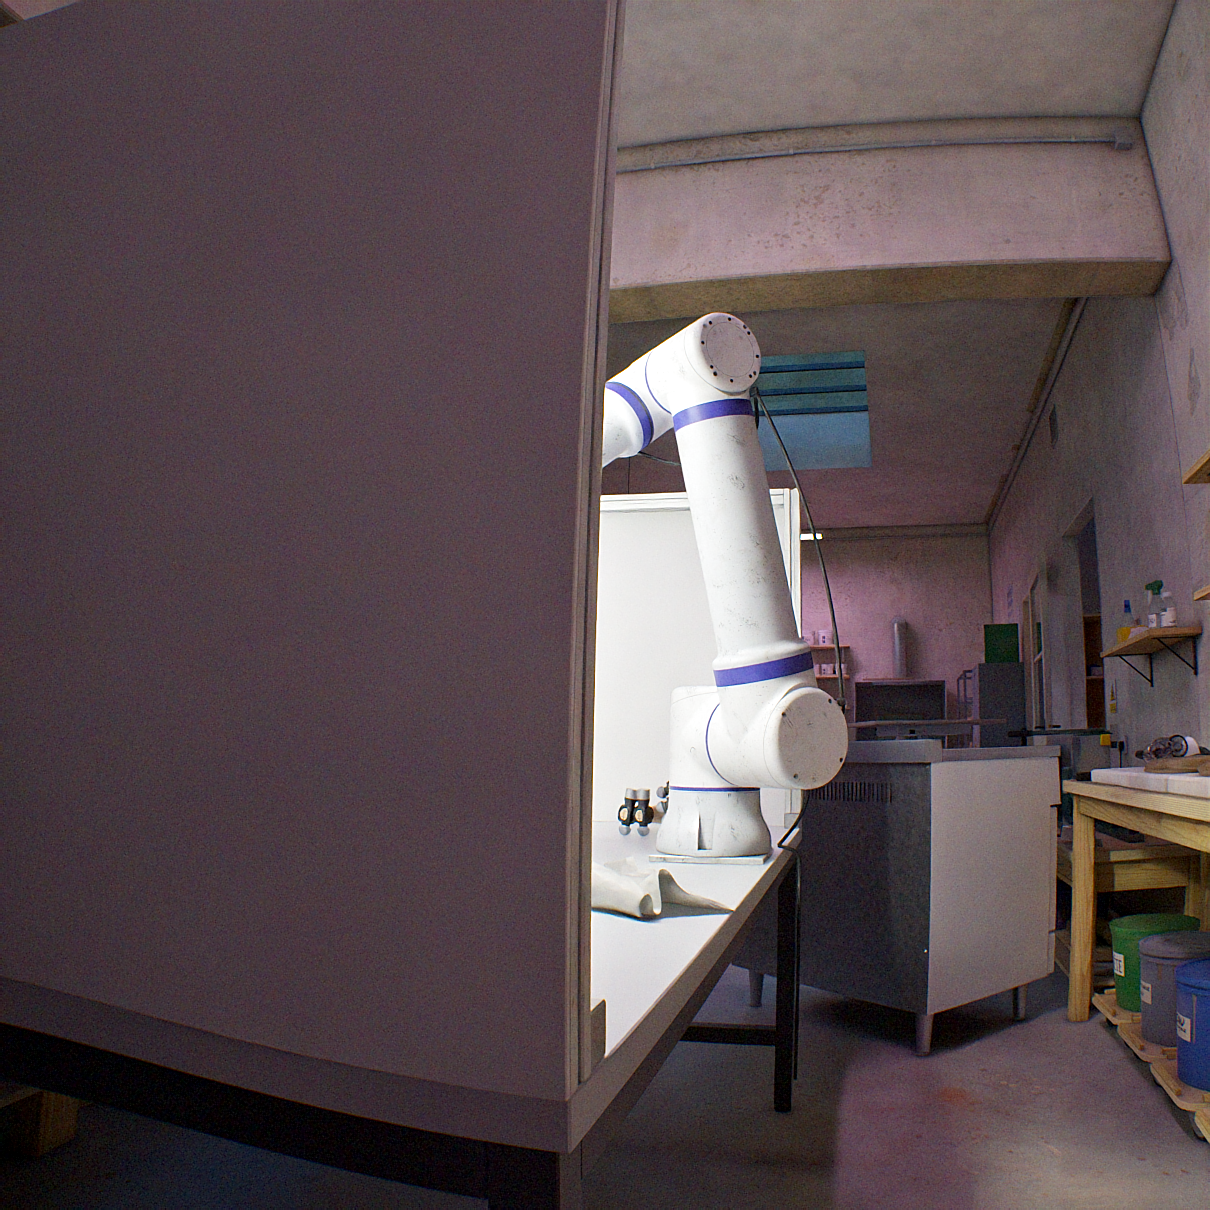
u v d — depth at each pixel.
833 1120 1.984
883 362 5.735
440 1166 0.445
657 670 2.408
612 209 0.582
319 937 0.471
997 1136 1.809
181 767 0.509
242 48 0.639
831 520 9.719
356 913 0.470
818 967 2.785
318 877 0.479
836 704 1.448
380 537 0.515
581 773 0.496
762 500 1.470
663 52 3.059
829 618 9.858
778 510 2.441
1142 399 3.640
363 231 0.566
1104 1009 2.434
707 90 3.270
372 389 0.537
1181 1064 1.786
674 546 2.471
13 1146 1.474
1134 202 3.140
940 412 6.558
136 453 0.566
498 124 0.565
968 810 2.625
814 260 3.351
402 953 0.461
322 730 0.497
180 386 0.570
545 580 0.491
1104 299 4.149
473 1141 0.446
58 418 0.590
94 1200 1.340
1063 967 3.056
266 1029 0.464
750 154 3.478
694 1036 2.134
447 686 0.488
